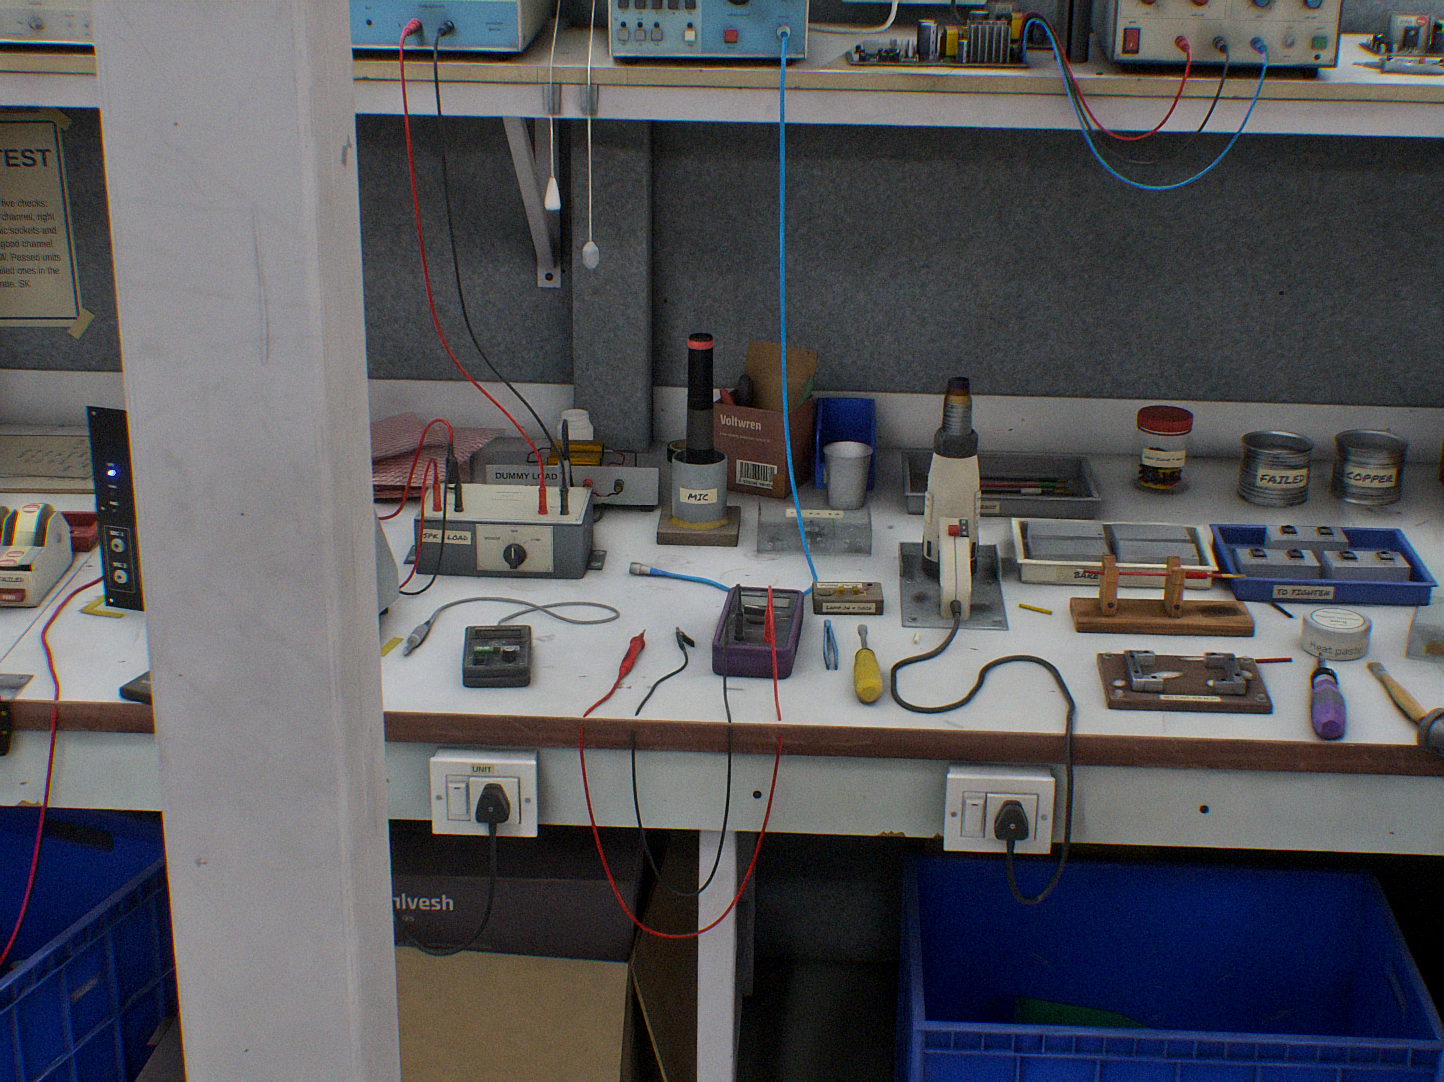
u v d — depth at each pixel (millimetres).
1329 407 3068
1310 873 2852
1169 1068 2530
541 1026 2498
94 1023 2763
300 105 1021
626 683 2383
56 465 2989
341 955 1184
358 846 1177
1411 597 2607
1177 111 2567
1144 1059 2514
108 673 2389
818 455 3063
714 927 2415
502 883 2539
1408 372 3050
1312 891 2862
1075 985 2929
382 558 2499
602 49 2692
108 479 2498
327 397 1075
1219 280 3016
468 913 2554
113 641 2467
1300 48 2533
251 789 1150
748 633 2428
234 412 1076
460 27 2570
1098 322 3045
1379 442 2982
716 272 3045
